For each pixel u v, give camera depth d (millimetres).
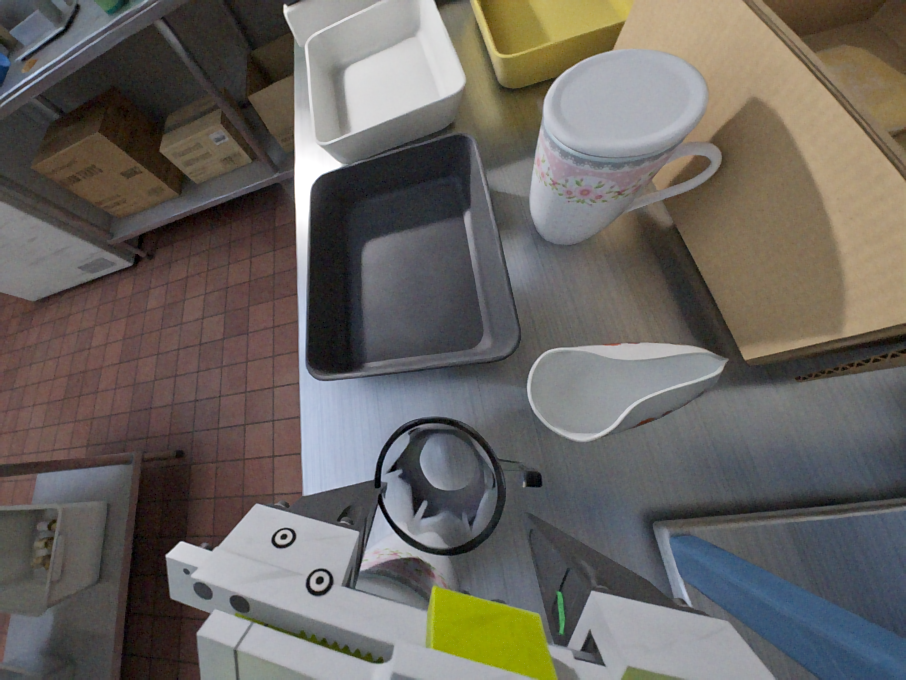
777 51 137
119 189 1487
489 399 241
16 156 1373
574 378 223
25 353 2012
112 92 1282
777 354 174
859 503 152
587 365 221
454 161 291
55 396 1784
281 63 1309
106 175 1401
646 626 80
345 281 308
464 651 61
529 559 204
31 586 1081
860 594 137
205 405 1432
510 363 244
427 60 368
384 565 145
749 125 156
